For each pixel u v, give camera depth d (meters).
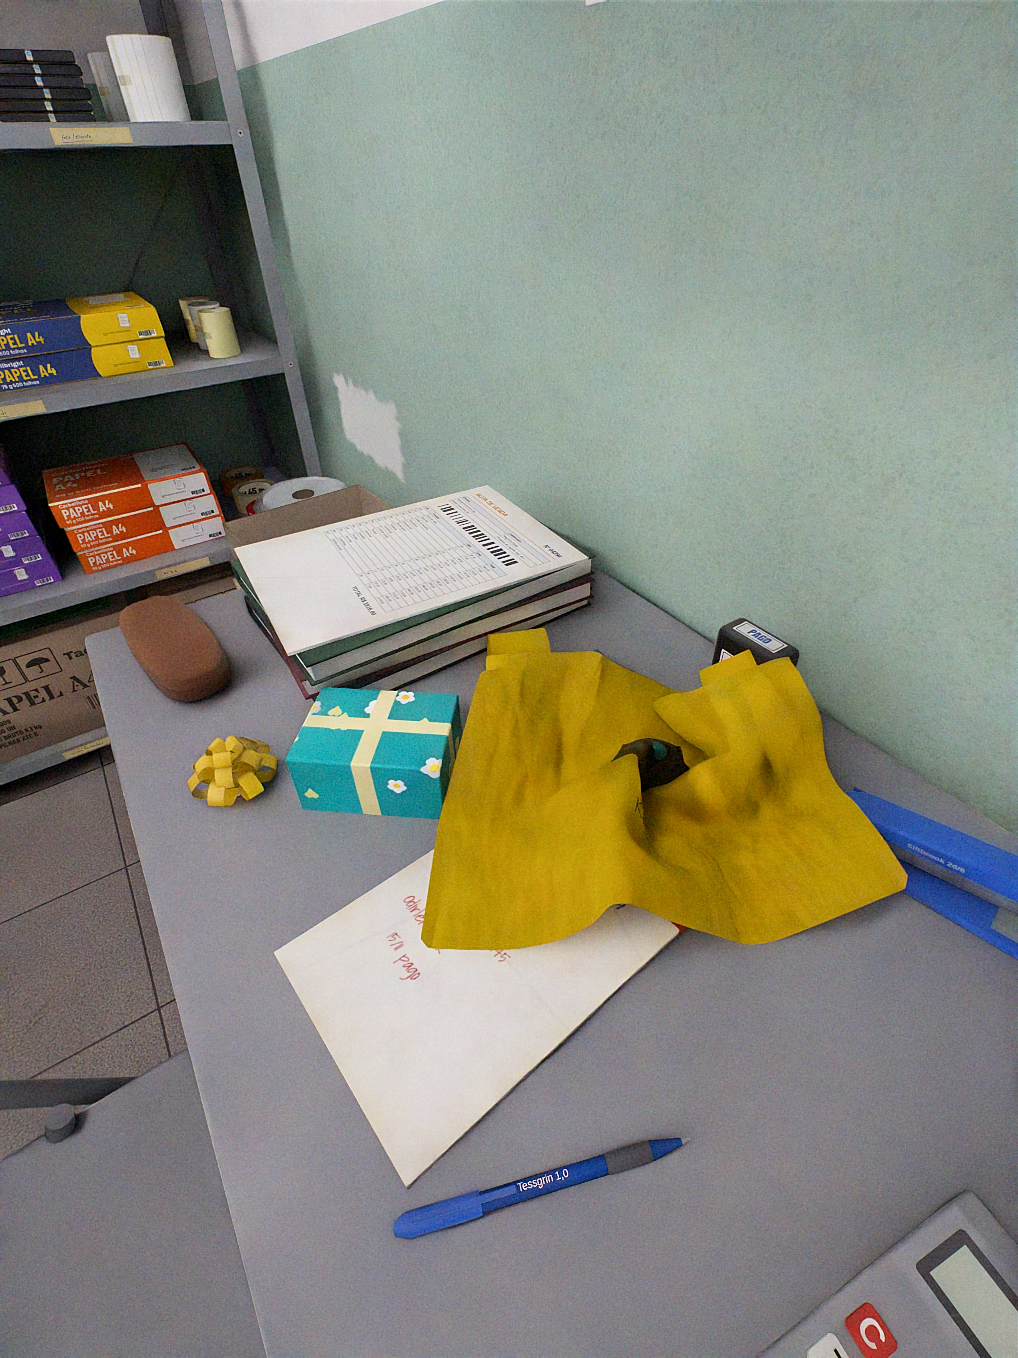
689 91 0.471
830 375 0.461
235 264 1.537
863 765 0.512
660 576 0.689
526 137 0.621
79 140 0.995
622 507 0.700
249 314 1.605
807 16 0.393
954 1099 0.334
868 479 0.465
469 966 0.387
